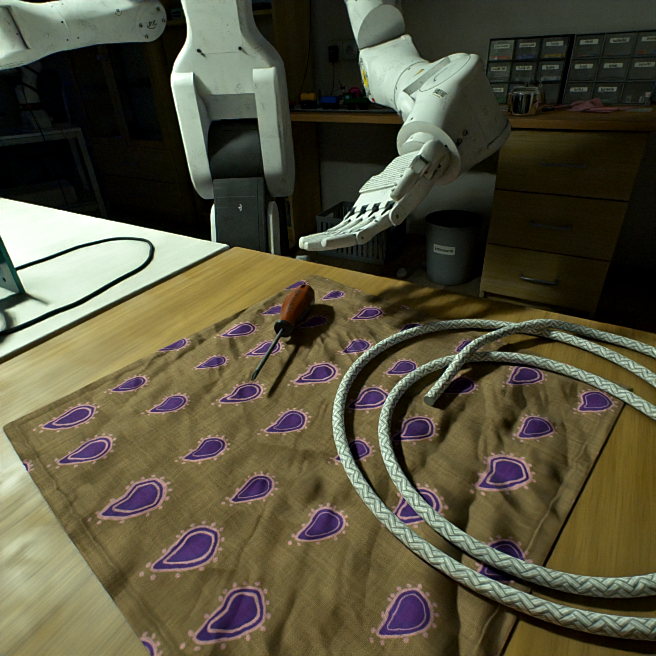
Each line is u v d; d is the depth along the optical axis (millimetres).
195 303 474
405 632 196
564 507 245
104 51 2641
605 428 294
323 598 210
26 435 313
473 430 298
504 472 267
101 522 251
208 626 202
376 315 433
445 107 457
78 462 290
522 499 251
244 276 526
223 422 315
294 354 383
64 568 230
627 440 285
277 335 383
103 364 385
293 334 410
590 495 252
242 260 568
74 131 2648
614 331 392
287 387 345
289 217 2642
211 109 881
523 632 195
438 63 563
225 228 915
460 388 335
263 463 282
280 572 222
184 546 236
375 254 2325
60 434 312
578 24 1793
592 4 1744
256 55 787
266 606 208
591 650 188
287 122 910
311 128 2549
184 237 652
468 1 1947
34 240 672
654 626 188
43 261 597
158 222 3145
